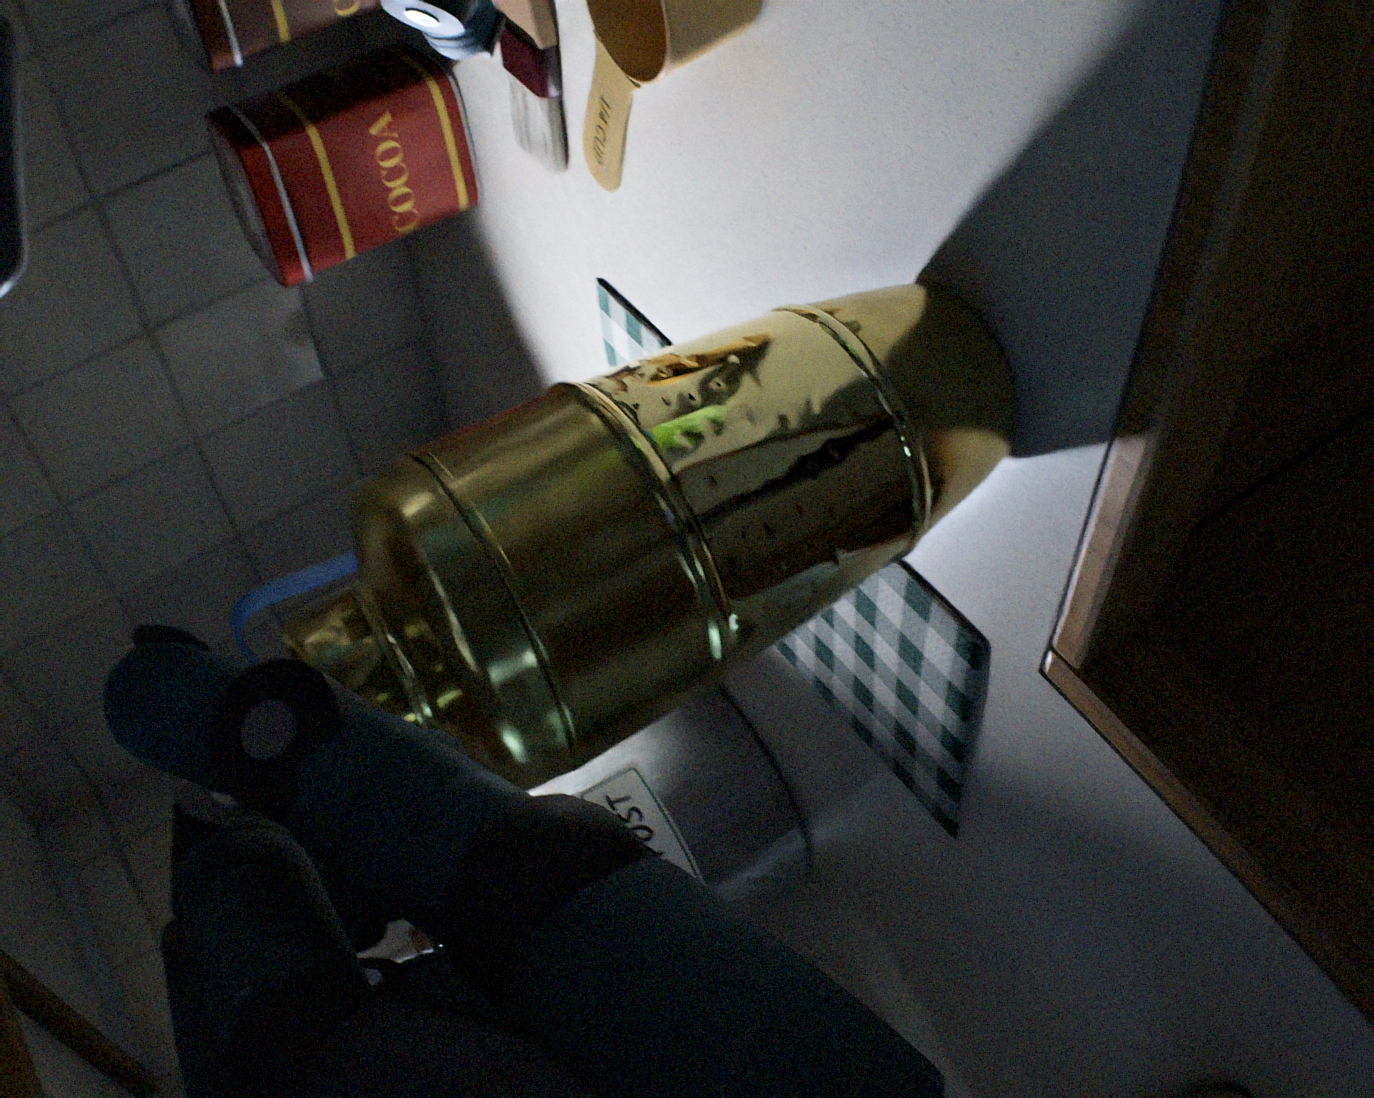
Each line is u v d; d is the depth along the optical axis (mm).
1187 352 315
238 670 144
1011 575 435
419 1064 107
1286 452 528
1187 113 275
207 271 852
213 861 142
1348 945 360
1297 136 273
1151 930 455
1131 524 367
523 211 687
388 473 334
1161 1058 491
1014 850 527
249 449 977
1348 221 366
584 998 109
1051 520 400
